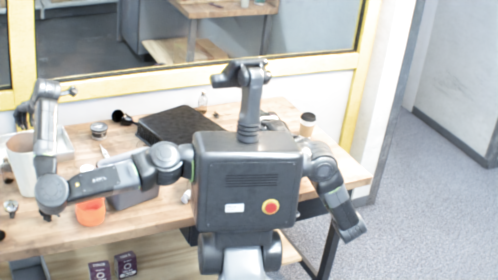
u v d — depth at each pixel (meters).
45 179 1.415
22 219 1.698
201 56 4.060
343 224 1.812
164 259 2.462
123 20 4.968
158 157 1.529
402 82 2.971
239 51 4.274
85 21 5.541
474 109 3.921
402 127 4.293
